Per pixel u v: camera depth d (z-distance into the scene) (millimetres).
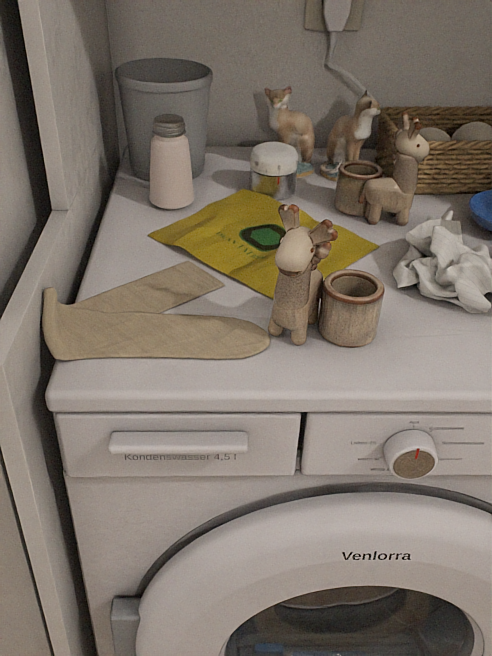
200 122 862
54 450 638
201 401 549
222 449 557
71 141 704
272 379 563
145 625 700
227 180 907
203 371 568
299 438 622
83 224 768
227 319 629
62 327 601
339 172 814
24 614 755
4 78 608
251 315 641
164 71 909
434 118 960
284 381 561
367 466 609
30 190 691
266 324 629
